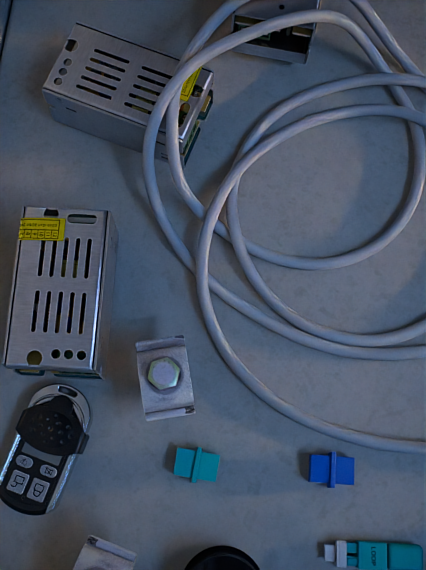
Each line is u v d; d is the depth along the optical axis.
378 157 0.421
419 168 0.412
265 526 0.368
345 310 0.397
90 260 0.366
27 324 0.358
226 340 0.393
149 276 0.403
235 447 0.379
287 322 0.396
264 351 0.392
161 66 0.395
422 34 0.442
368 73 0.435
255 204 0.414
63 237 0.370
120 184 0.417
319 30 0.443
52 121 0.427
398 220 0.404
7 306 0.398
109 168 0.420
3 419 0.382
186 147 0.410
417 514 0.370
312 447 0.379
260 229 0.410
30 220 0.372
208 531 0.368
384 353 0.384
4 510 0.371
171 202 0.414
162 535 0.367
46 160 0.421
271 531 0.368
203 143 0.424
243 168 0.406
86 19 0.445
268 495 0.372
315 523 0.369
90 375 0.380
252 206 0.413
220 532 0.368
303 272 0.403
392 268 0.404
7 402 0.385
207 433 0.380
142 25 0.444
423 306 0.398
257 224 0.411
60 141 0.424
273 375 0.388
